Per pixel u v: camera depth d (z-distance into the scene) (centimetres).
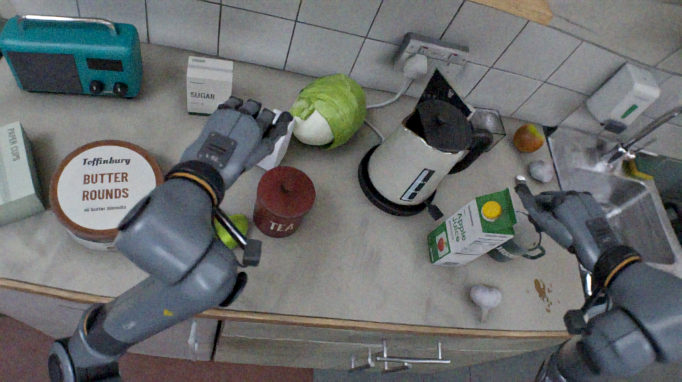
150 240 36.7
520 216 88.1
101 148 71.3
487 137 79.3
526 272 90.8
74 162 68.8
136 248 36.8
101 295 66.7
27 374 126.9
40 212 70.1
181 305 41.1
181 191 40.7
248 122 49.6
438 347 89.0
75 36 71.6
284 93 97.8
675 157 129.3
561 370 57.7
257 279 74.8
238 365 148.1
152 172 71.7
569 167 115.6
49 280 65.2
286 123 54.2
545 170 101.9
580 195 51.6
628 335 38.2
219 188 44.5
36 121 78.0
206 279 39.7
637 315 38.5
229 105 51.2
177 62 94.0
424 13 85.6
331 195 87.5
